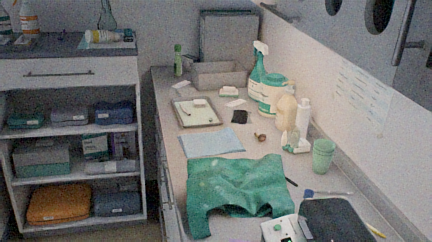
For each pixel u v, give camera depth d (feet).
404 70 1.717
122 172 6.854
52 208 7.031
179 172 4.086
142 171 6.856
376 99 3.660
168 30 6.858
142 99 7.368
